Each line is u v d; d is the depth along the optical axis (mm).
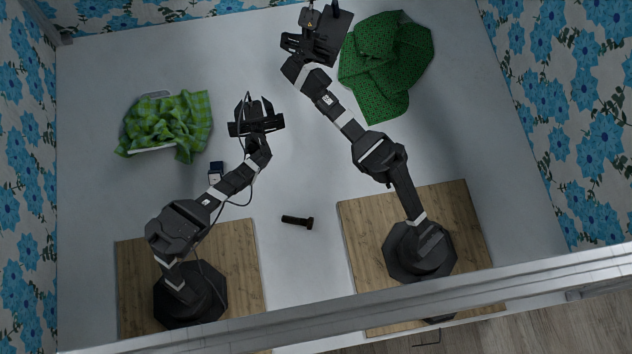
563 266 432
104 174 1510
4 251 1169
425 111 1584
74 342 1337
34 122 1429
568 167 1354
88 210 1469
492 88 1614
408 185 1134
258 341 410
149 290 1369
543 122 1439
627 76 1074
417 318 417
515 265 432
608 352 2061
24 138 1356
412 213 1181
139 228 1449
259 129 1237
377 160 1109
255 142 1232
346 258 1417
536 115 1471
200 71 1639
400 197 1151
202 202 1060
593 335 2085
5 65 1325
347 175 1507
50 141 1509
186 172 1512
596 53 1159
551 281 427
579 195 1327
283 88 1616
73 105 1595
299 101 1598
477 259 1398
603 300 2136
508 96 1603
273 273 1402
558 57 1310
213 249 1410
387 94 1580
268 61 1653
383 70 1636
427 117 1577
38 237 1337
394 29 1636
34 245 1309
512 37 1529
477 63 1648
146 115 1539
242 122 1257
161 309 1342
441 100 1598
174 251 962
